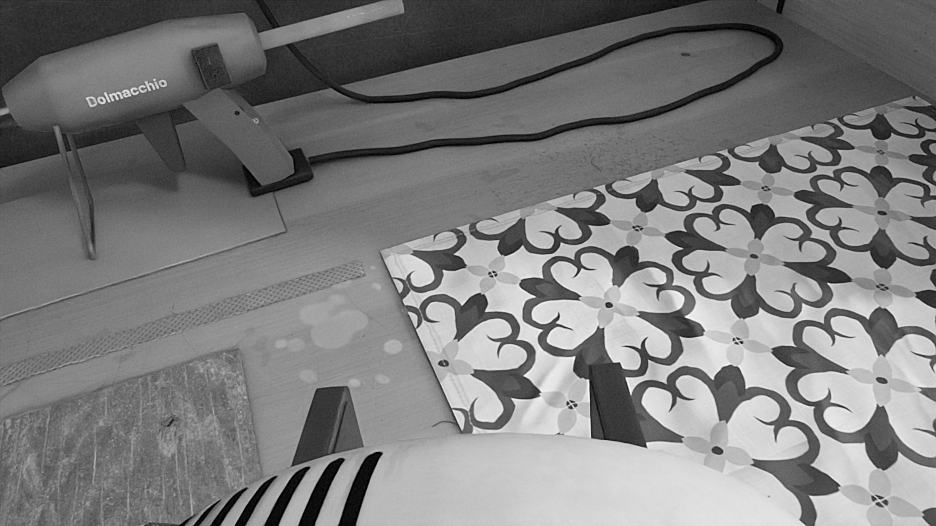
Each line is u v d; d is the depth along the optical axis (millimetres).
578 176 476
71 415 348
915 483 297
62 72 380
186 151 530
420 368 361
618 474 54
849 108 520
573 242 424
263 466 324
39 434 341
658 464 57
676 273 400
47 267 436
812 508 292
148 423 342
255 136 450
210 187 489
